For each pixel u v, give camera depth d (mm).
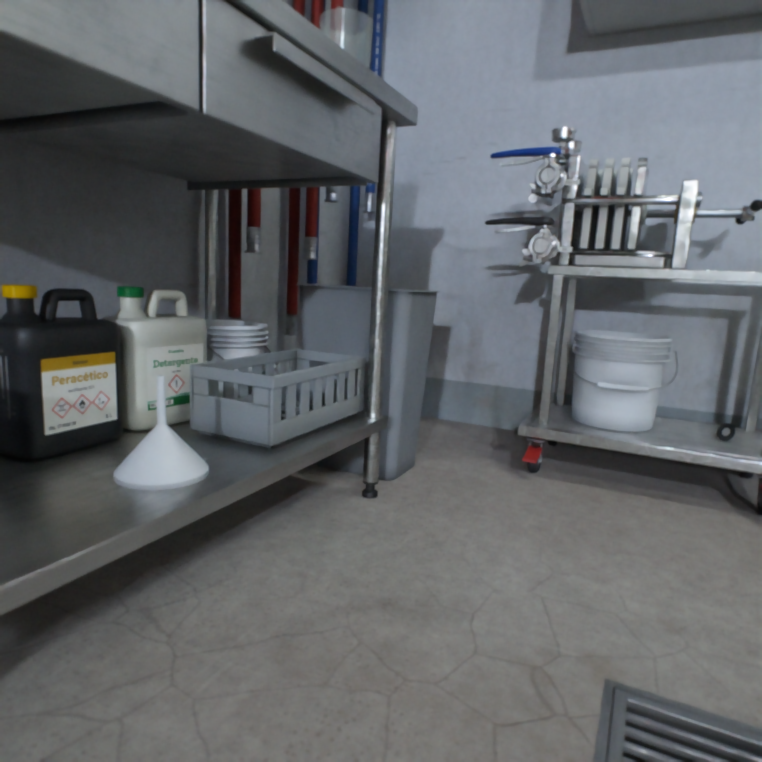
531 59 1885
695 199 1370
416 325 1440
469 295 2086
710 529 1282
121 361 1089
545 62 1867
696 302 1771
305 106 889
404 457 1526
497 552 1117
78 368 952
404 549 1109
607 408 1565
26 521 702
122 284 1317
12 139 1061
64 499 773
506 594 966
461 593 961
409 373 1454
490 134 1975
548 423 1616
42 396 904
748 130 1654
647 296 1829
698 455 1397
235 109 751
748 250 1693
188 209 1470
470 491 1441
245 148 940
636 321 1853
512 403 2071
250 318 1750
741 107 1654
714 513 1379
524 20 1878
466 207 2047
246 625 843
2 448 924
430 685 737
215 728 649
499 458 1733
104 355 995
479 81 1967
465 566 1055
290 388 1060
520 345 2029
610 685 755
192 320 1172
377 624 862
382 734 653
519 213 1969
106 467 906
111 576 957
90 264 1237
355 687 726
